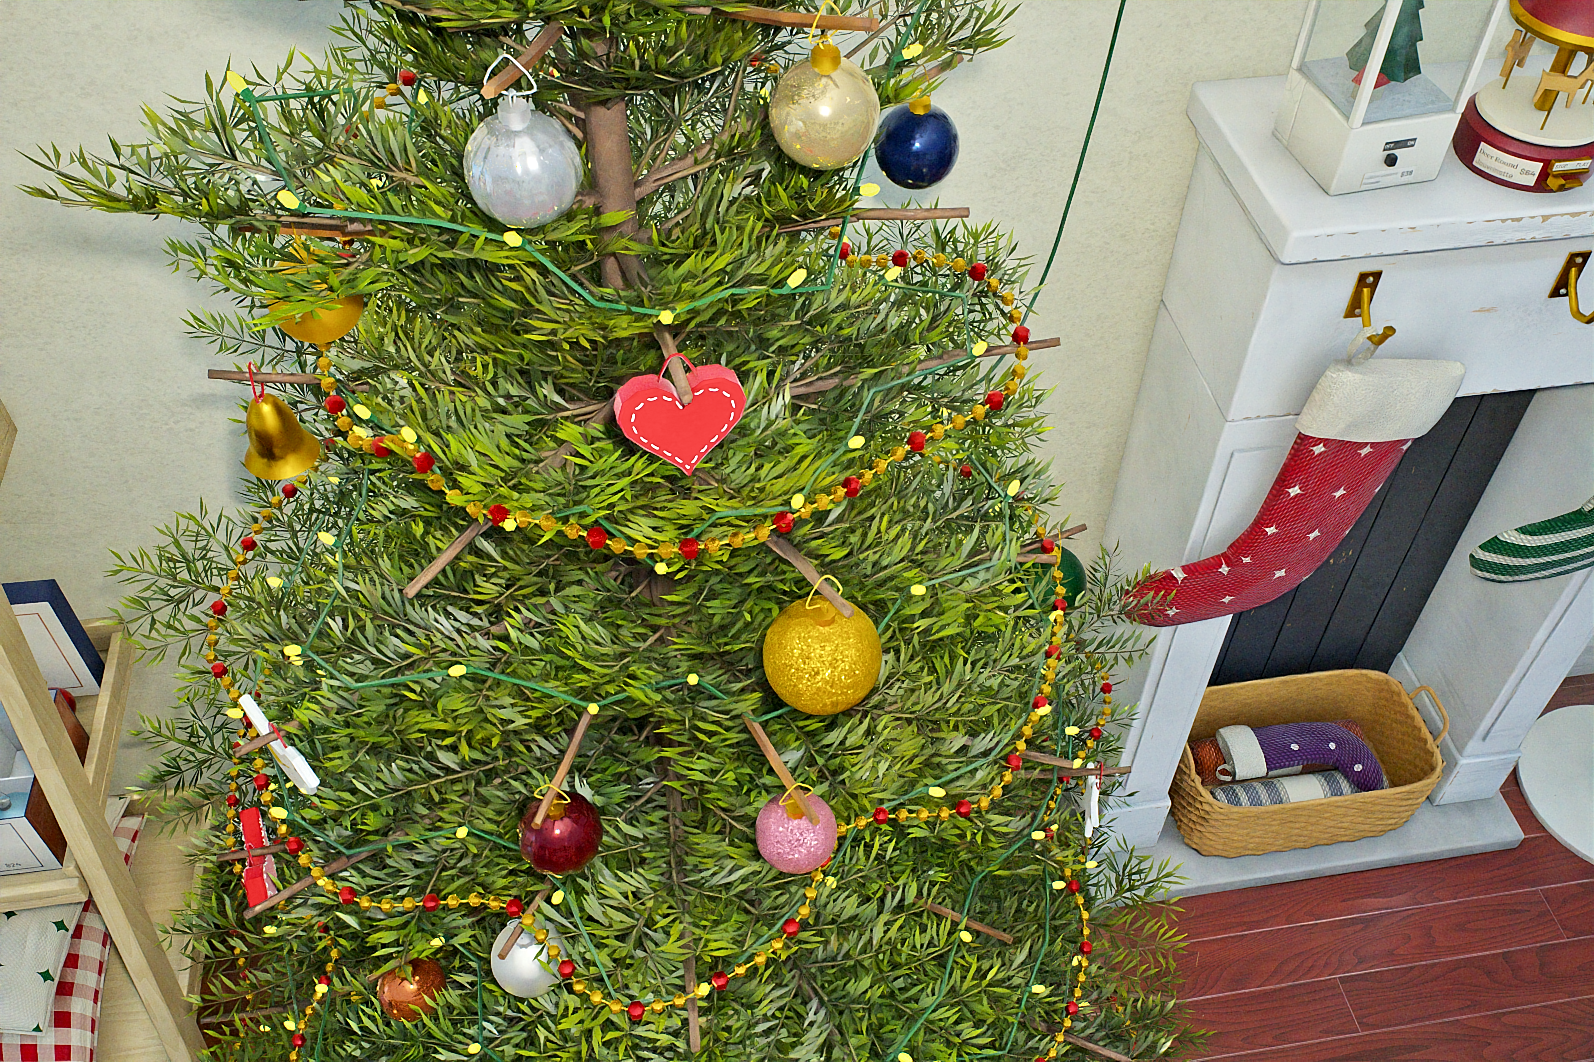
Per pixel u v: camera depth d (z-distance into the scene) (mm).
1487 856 2046
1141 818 1943
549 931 874
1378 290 1299
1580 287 1339
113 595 1624
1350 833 1991
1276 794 1991
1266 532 1471
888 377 775
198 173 621
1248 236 1303
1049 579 1046
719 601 827
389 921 831
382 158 655
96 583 1605
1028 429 1670
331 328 690
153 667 1724
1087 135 1329
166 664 1724
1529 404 1742
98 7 1138
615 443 752
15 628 1299
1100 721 1189
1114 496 1747
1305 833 1968
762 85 898
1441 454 1784
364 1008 1037
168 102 1206
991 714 918
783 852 769
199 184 598
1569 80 1158
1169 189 1446
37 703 1327
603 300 630
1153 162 1418
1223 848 1974
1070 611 983
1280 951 1943
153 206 555
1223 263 1362
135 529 1555
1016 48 1300
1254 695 2062
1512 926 1973
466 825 844
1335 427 1353
